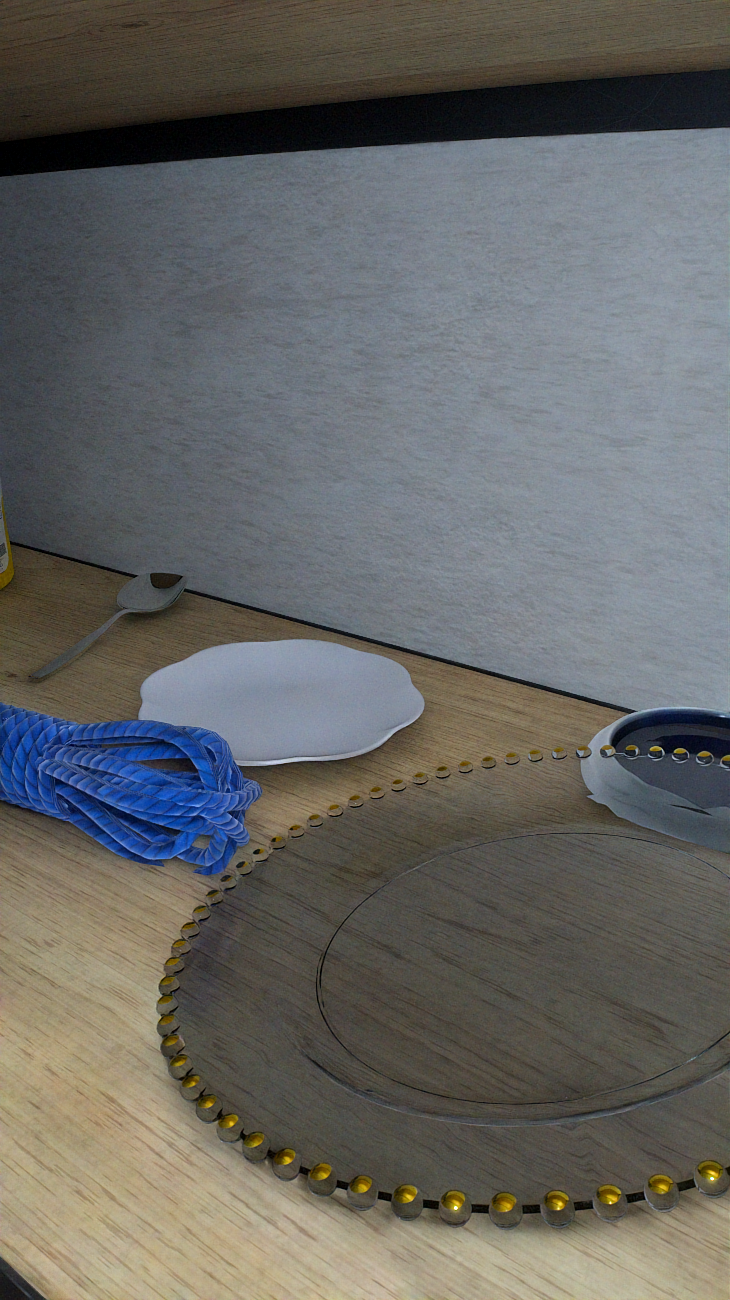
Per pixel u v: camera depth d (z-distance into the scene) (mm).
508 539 647
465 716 611
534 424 608
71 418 872
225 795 426
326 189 639
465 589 681
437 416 648
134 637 729
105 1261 265
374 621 740
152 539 861
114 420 839
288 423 725
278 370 714
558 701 636
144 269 760
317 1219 280
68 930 403
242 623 764
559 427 599
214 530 810
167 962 366
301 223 660
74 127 709
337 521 729
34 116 658
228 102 602
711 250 513
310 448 721
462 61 474
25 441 924
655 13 374
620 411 573
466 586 680
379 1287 260
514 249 578
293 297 685
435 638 711
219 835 431
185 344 760
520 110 534
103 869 446
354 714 593
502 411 618
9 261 853
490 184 572
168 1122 312
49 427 895
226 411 758
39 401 892
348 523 723
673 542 580
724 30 394
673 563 585
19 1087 323
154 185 725
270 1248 271
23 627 745
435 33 420
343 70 502
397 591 717
